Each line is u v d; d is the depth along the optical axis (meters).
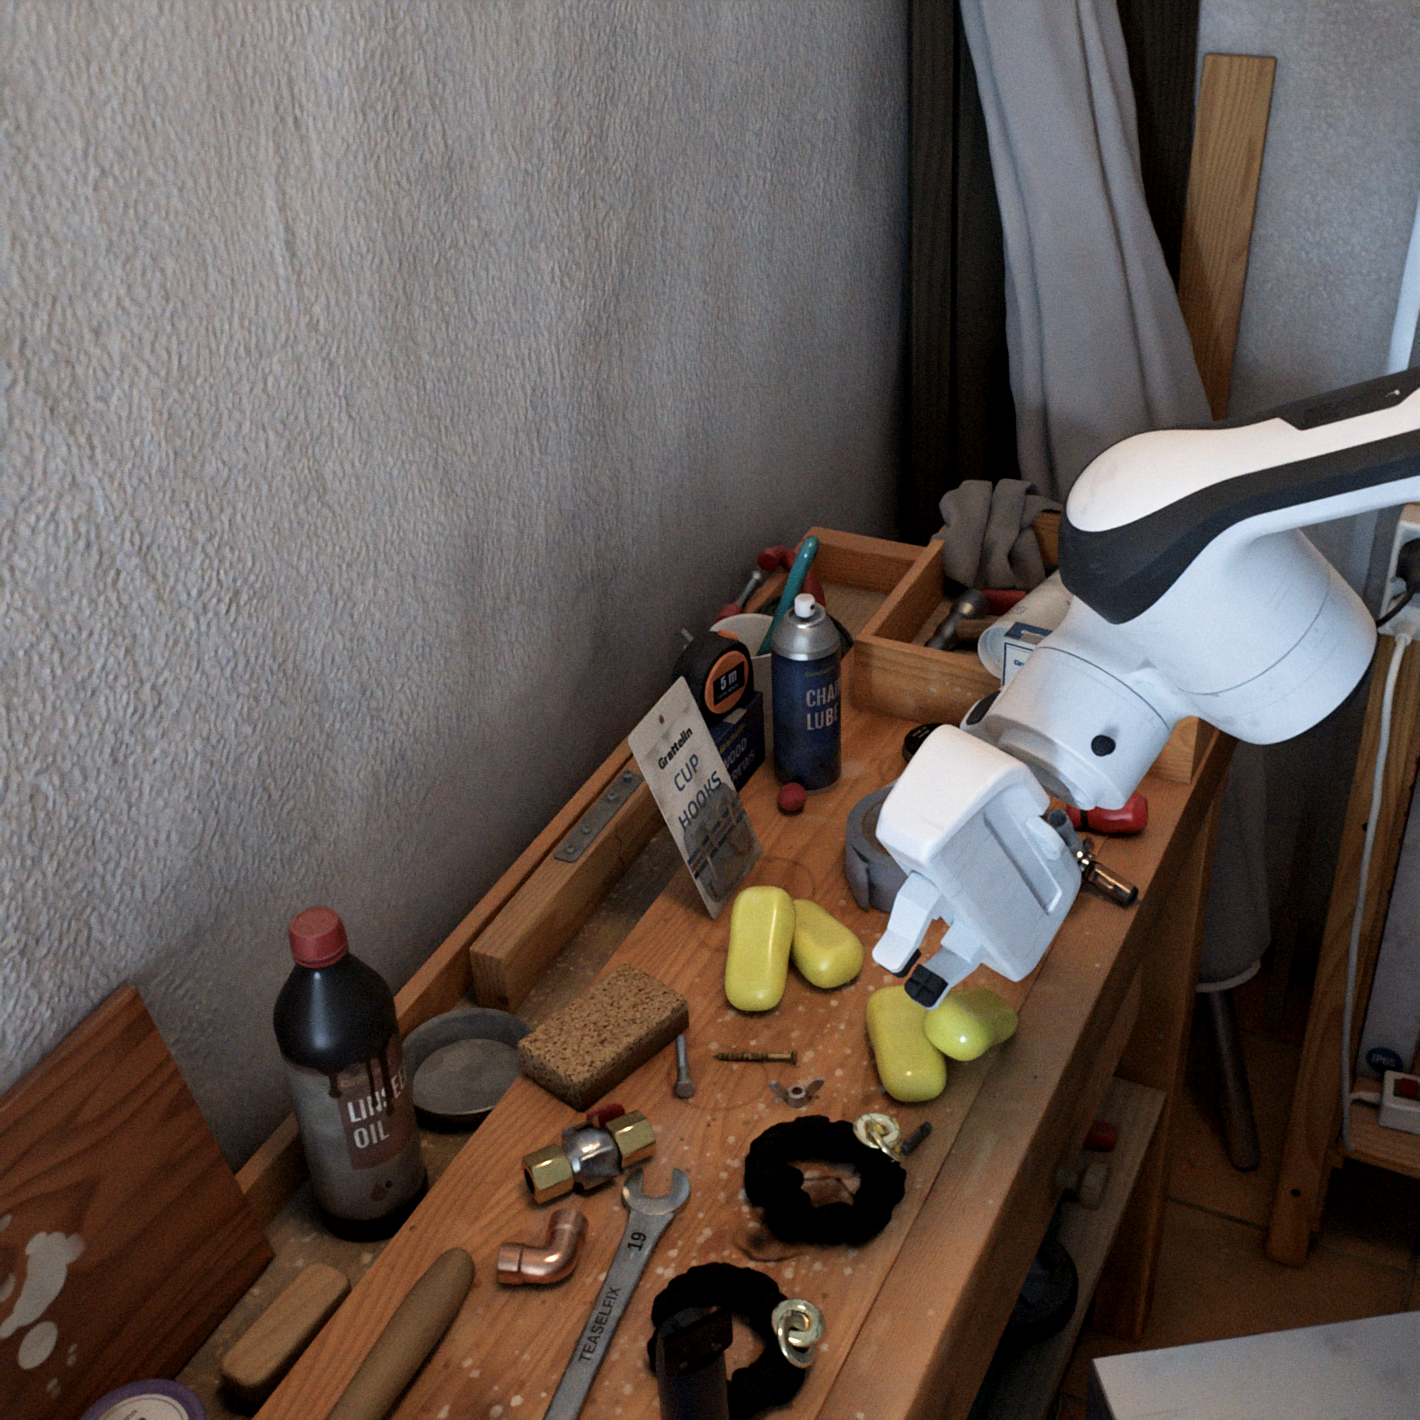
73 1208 1.082
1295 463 0.827
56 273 0.957
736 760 1.542
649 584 1.665
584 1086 1.243
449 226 1.269
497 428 1.379
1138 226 1.911
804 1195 1.153
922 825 0.916
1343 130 1.979
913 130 1.945
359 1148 1.180
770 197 1.717
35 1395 1.060
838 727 1.516
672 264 1.573
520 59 1.295
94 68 0.950
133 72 0.973
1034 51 1.834
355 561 1.252
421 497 1.305
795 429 1.898
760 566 1.822
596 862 1.479
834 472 2.027
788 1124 1.202
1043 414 1.979
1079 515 0.895
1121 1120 1.840
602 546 1.570
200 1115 1.165
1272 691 0.911
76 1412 1.085
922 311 2.033
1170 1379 1.137
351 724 1.293
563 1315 1.119
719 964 1.370
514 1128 1.246
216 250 1.061
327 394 1.185
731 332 1.705
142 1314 1.126
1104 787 0.991
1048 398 1.948
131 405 1.024
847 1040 1.298
